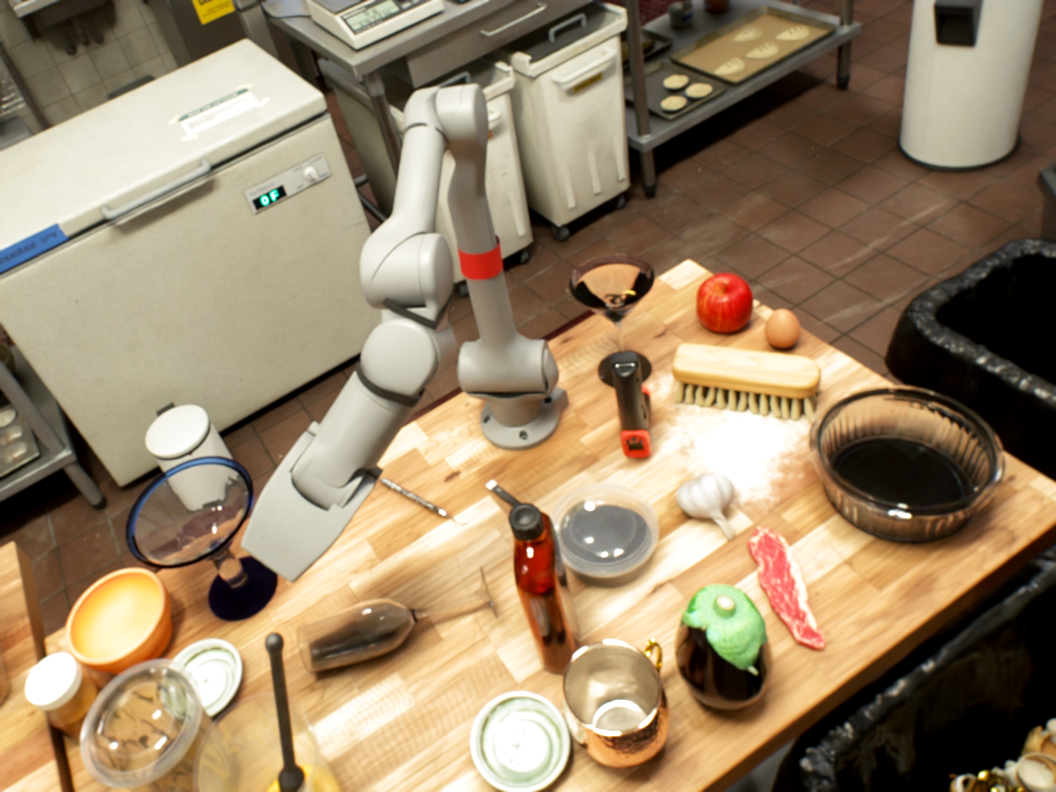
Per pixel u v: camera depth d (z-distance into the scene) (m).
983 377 1.201
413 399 0.774
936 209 2.574
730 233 2.732
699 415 1.127
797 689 0.851
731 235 2.724
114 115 2.471
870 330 2.302
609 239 2.867
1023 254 1.329
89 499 2.510
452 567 1.054
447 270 0.778
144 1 4.248
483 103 0.924
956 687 0.953
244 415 2.601
